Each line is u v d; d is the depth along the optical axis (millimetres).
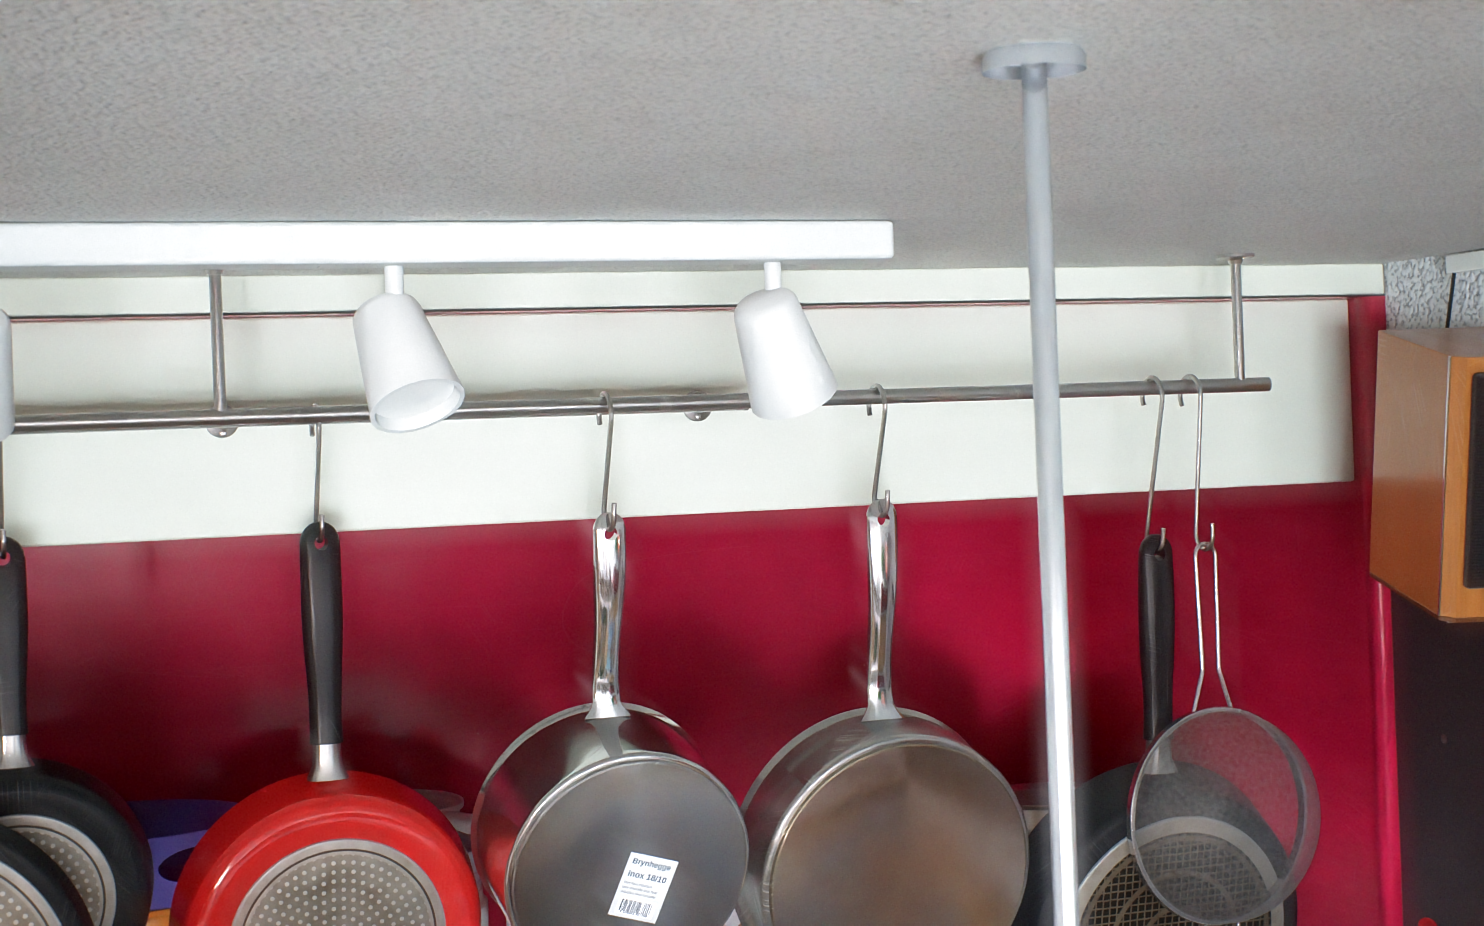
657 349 1900
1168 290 2032
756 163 1182
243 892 1705
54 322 1733
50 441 1731
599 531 1732
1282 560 2256
